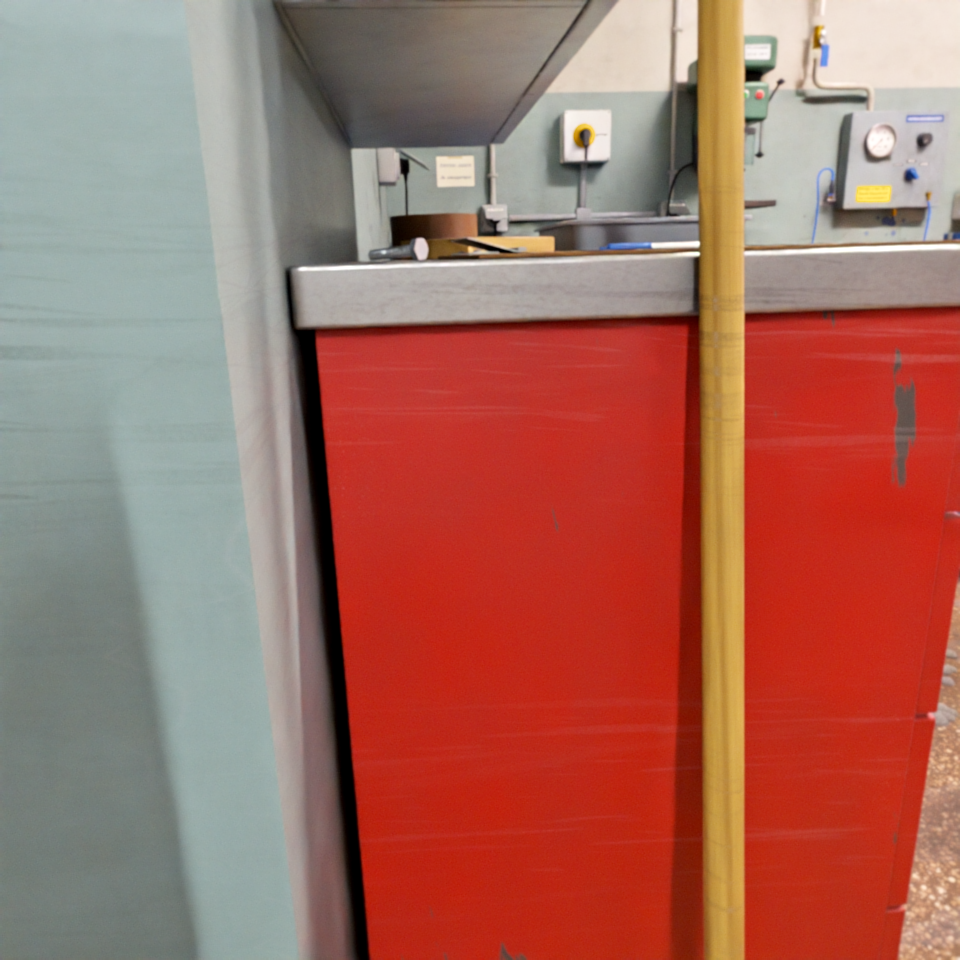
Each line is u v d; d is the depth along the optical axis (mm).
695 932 590
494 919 570
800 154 2591
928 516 509
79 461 288
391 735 519
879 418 487
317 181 599
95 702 316
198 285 275
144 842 336
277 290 396
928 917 1192
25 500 290
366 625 495
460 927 570
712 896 464
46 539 295
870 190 2583
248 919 352
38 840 331
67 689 313
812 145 2586
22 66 251
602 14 472
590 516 488
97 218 266
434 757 527
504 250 534
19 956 347
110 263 270
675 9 2435
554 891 568
